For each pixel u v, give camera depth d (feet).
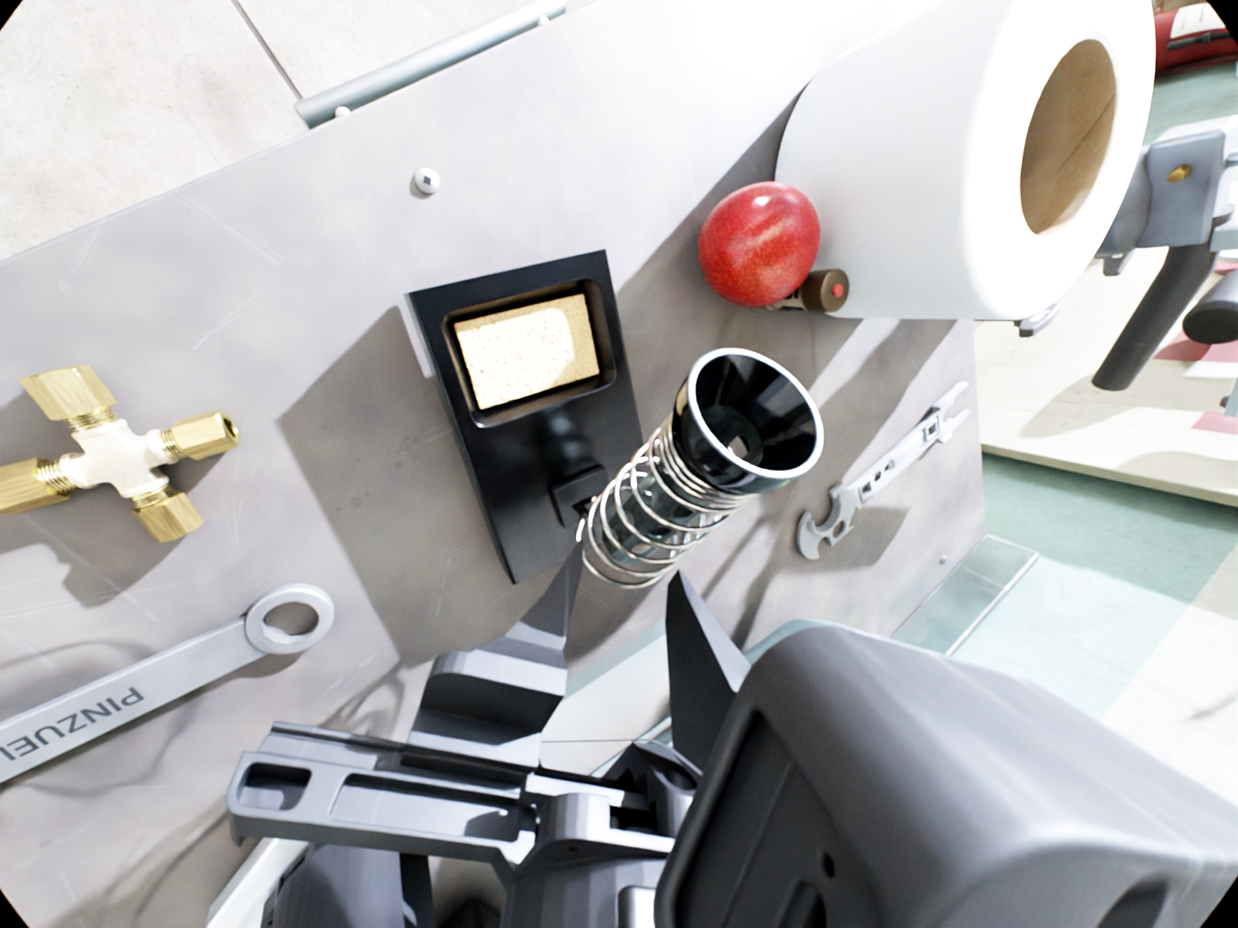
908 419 1.356
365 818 0.316
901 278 0.799
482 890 1.076
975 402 1.506
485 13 3.028
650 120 0.770
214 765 0.731
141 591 0.628
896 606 1.639
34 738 0.606
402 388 0.707
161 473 0.593
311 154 0.586
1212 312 1.840
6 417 0.531
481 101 0.653
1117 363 1.275
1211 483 1.564
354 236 0.628
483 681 0.322
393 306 0.672
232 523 0.653
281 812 0.294
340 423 0.681
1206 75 4.411
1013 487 1.996
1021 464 2.066
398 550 0.771
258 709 0.738
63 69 2.325
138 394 0.573
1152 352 1.229
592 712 0.989
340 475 0.700
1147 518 1.685
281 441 0.653
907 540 1.547
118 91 2.425
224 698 0.711
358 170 0.611
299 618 0.728
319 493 0.693
